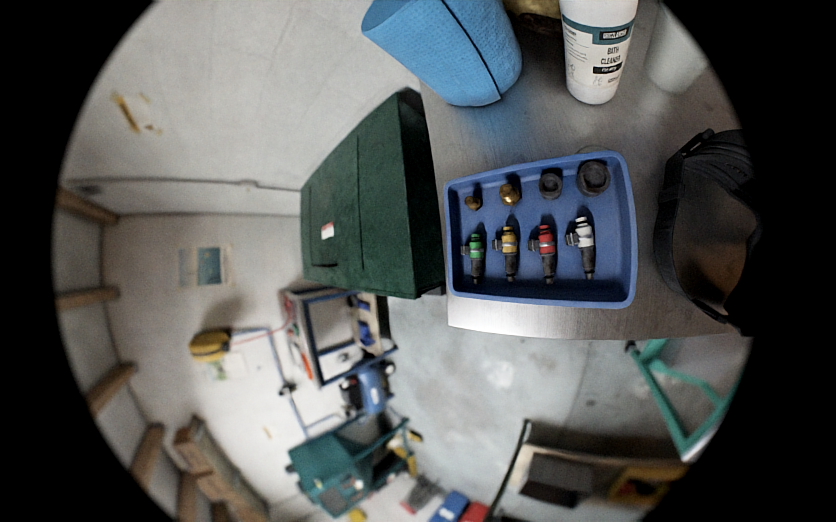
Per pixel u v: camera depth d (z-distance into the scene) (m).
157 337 0.530
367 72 0.327
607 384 0.527
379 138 0.412
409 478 1.577
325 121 0.489
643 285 0.107
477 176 0.227
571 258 0.171
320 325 1.666
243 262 1.183
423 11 0.085
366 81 0.357
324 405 1.506
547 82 0.155
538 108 0.175
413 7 0.081
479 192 0.252
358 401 1.481
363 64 0.300
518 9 0.116
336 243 0.580
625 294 0.113
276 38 0.168
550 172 0.177
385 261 0.411
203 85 0.179
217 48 0.121
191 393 0.613
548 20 0.078
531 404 0.838
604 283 0.142
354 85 0.364
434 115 0.297
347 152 0.523
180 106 0.184
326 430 1.431
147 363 0.404
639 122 0.085
